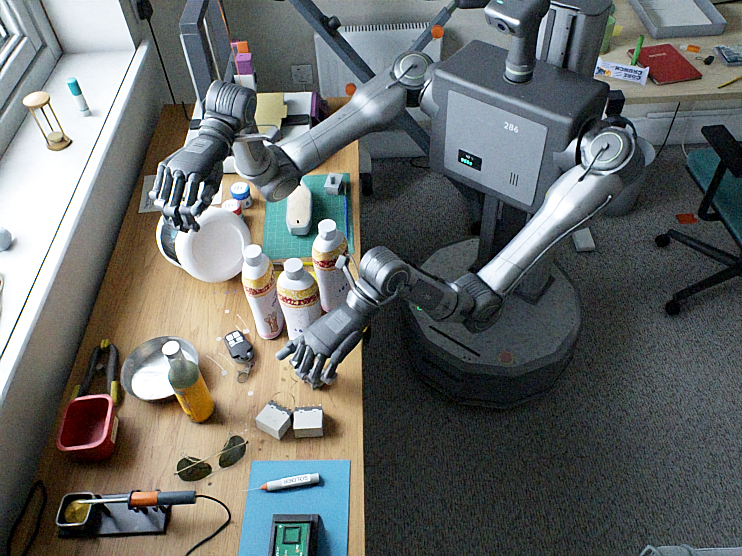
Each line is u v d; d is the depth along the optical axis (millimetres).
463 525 1828
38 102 1398
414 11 2466
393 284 1133
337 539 1052
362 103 1507
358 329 1147
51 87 1673
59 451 1180
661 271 2444
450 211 2714
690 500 1854
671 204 2692
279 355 1180
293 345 1186
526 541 1793
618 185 1309
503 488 1896
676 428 2006
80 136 1521
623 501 1858
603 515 1833
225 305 1400
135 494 1044
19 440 1144
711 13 2228
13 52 1584
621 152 1281
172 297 1421
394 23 2500
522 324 1980
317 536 1050
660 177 2810
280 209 1601
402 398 2113
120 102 1614
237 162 1325
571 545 1781
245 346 1299
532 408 2071
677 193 2737
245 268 1195
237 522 1079
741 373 2131
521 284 2022
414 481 1920
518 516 1840
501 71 1432
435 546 1792
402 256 2548
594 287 2403
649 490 1878
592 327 2279
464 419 2053
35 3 1657
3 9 1576
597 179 1304
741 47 2073
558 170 1396
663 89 1967
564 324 1974
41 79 1668
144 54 1774
